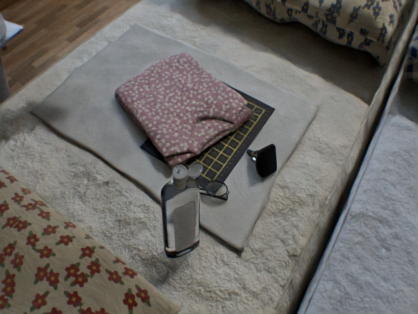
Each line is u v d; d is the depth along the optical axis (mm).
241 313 760
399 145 1048
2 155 1002
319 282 815
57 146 1025
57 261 614
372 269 820
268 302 781
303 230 886
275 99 1144
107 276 625
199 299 775
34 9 2630
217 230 868
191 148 989
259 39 1350
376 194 944
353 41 1215
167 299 657
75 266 617
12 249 618
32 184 946
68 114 1093
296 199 932
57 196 925
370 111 1156
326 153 1027
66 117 1085
